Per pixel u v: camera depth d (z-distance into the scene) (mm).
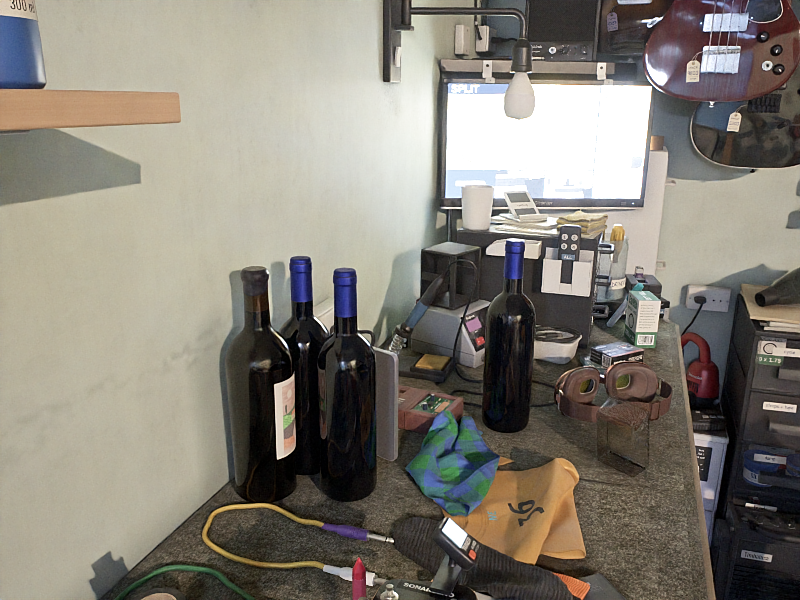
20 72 391
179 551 778
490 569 741
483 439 1045
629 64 1705
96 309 662
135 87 682
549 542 785
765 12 1484
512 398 1041
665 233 2062
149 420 755
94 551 693
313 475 940
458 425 1065
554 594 677
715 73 1540
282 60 948
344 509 862
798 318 1666
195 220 798
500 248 1381
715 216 2004
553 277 1374
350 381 824
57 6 582
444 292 1438
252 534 810
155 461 773
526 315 1010
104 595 707
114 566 724
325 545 792
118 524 724
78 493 664
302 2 984
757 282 2015
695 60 1554
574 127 1679
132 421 729
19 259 572
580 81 1647
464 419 1070
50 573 640
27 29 392
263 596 709
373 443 871
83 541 677
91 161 637
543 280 1383
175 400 797
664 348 1441
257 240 934
